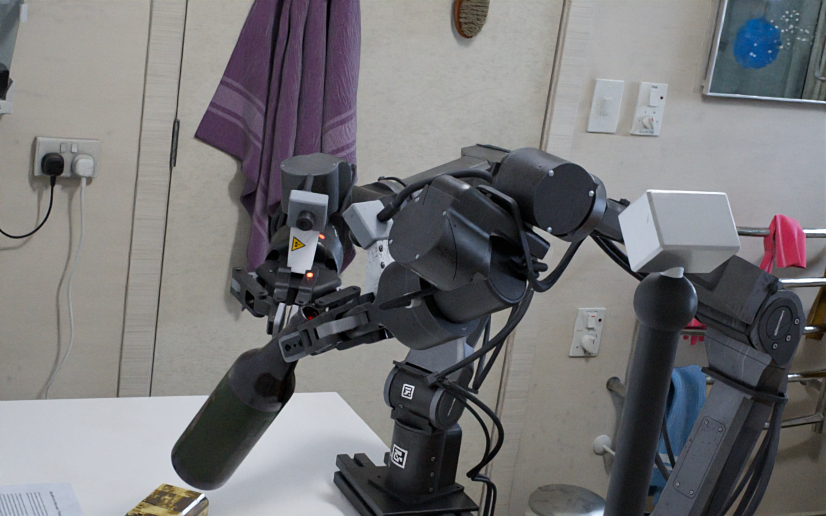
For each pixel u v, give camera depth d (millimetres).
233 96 2823
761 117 3360
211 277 2929
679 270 622
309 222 1363
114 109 2737
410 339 1115
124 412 1991
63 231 2770
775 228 3311
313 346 1141
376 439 2024
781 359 1245
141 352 2900
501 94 3068
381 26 2908
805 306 3598
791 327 1239
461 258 1039
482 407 1710
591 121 3166
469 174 1128
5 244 2733
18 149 2687
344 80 2760
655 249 602
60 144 2692
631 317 3388
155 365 2939
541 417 3372
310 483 1855
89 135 2733
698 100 3273
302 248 1386
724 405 1283
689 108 3270
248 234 2932
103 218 2794
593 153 3203
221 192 2880
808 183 3479
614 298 3351
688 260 616
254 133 2811
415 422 1730
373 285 1149
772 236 3307
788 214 3484
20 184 2709
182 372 2968
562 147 3151
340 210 1482
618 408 3457
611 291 3341
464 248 1038
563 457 3436
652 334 627
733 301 1202
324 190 1446
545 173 1057
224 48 2791
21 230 2737
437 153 3050
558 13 3063
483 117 3067
